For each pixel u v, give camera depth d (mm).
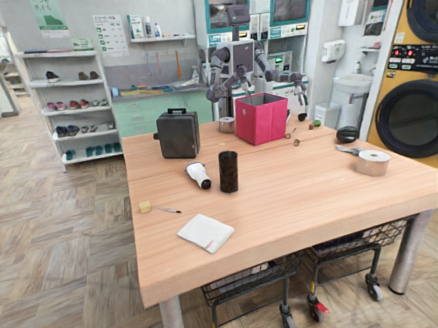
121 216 2526
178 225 1155
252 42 2337
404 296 1684
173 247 1044
